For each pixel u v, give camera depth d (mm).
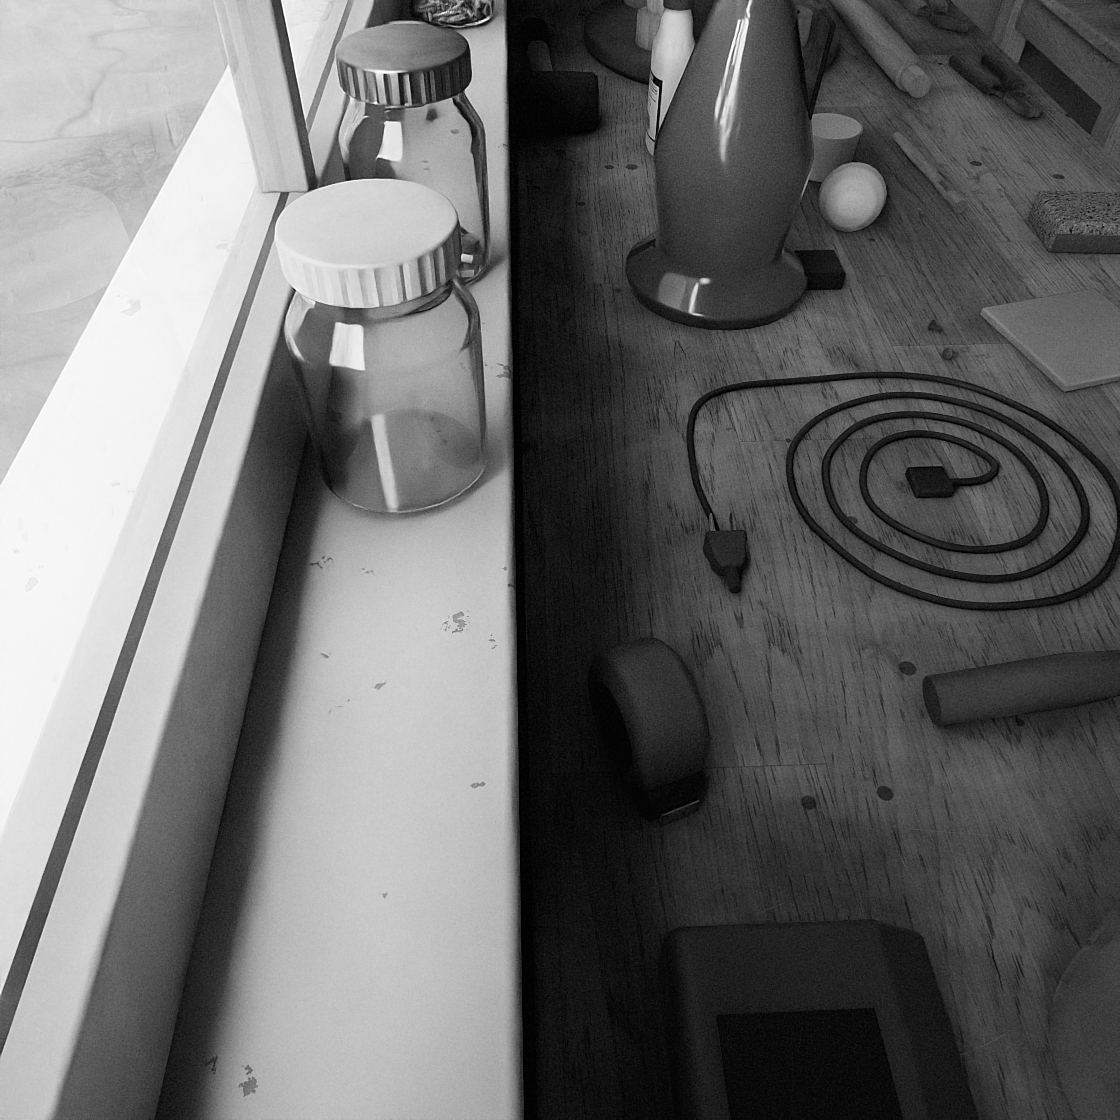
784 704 487
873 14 1123
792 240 821
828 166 883
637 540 569
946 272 785
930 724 479
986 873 425
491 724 277
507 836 253
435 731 275
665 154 673
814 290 765
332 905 239
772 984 349
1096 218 791
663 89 879
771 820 442
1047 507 583
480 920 237
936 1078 332
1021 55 1978
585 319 734
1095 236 793
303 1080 212
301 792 261
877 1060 329
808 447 629
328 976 227
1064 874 425
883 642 515
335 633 300
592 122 953
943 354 698
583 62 1112
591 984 391
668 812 432
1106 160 934
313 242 272
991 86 1036
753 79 619
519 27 1195
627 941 403
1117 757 466
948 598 532
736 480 606
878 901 416
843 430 641
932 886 420
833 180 800
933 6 1232
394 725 276
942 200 874
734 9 605
